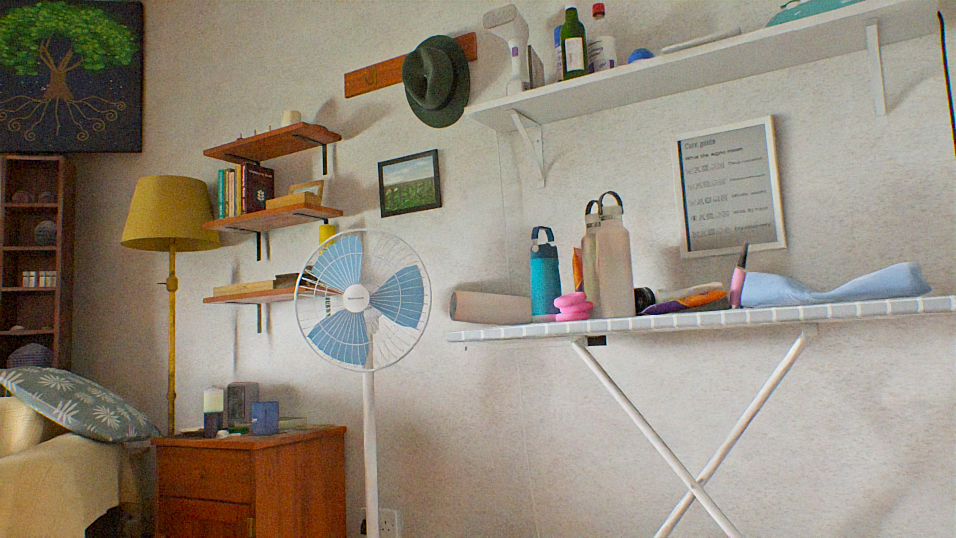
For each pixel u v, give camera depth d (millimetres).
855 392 1553
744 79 1735
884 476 1511
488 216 2093
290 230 2530
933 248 1499
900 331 1518
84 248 3229
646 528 1769
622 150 1888
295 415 2440
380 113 2351
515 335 1574
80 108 2993
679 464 1452
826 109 1632
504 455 1998
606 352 1864
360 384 2298
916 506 1476
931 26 1492
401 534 2153
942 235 1492
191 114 2892
